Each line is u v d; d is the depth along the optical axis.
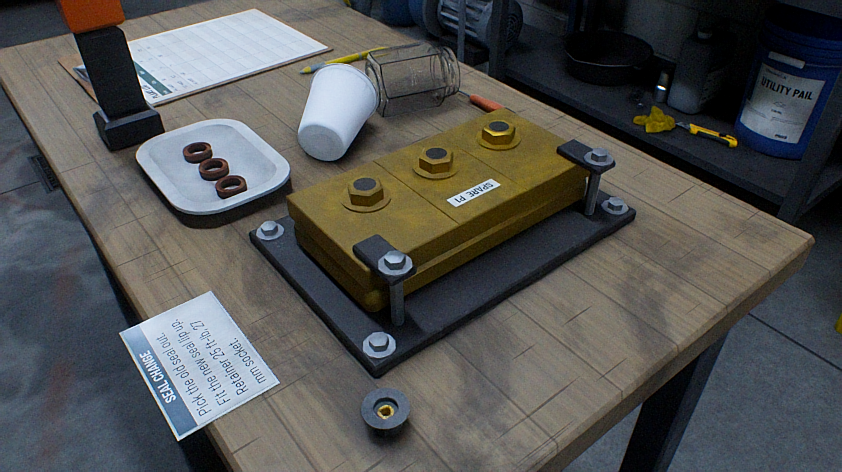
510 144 0.577
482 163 0.557
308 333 0.485
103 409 1.450
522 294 0.516
